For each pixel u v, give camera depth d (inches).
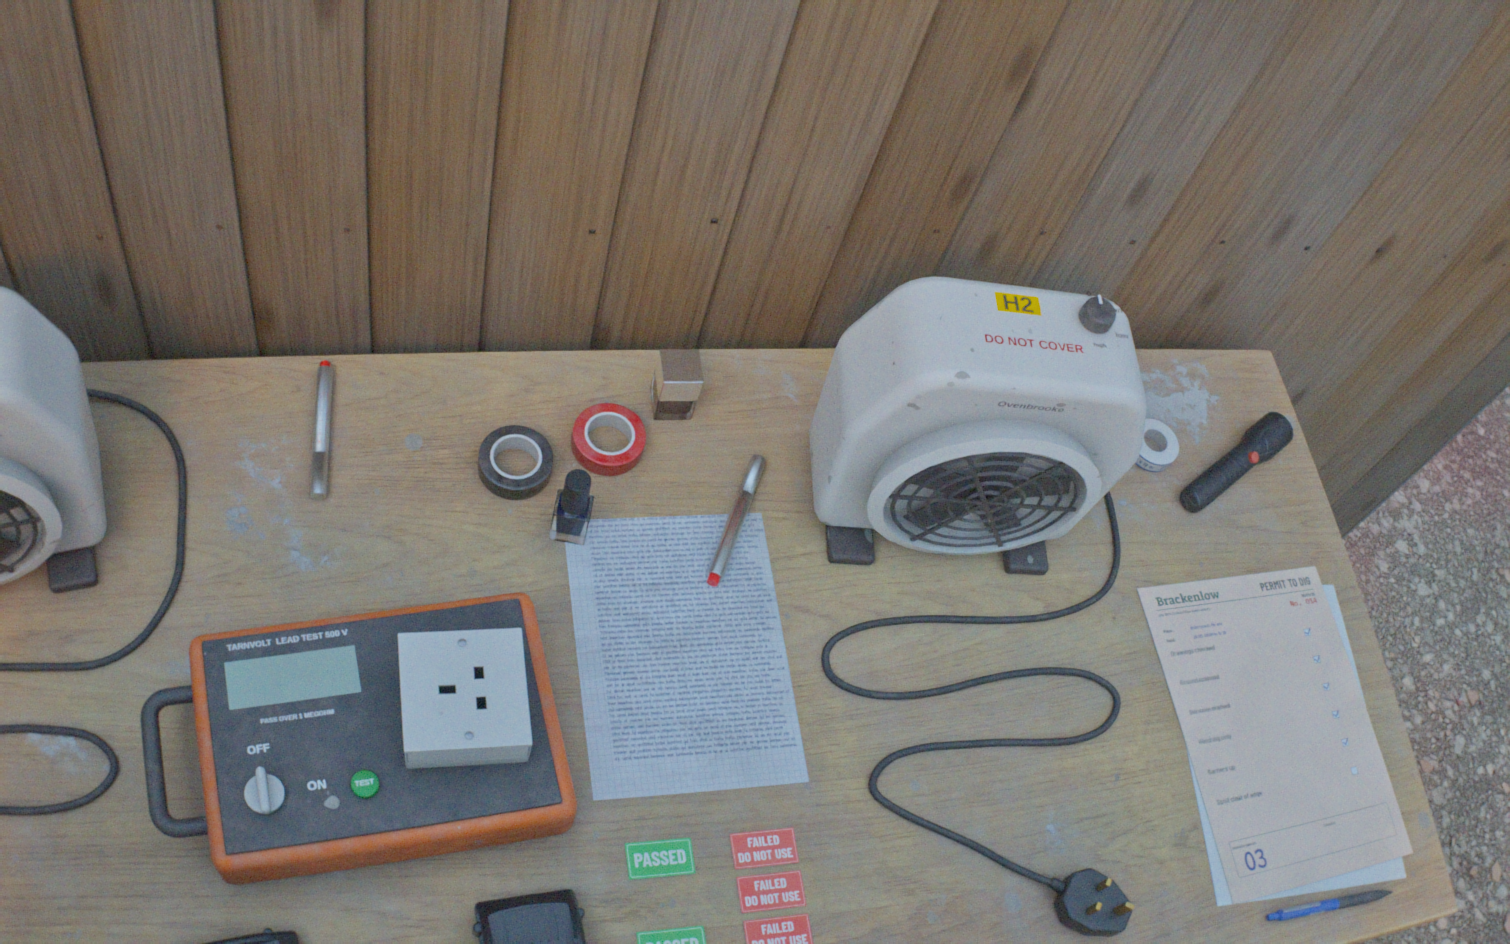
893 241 47.99
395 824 35.07
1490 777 87.53
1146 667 45.50
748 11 37.49
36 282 41.92
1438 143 47.05
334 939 35.45
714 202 44.58
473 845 36.70
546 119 40.08
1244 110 44.30
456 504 43.22
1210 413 52.10
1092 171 45.90
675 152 42.30
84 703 37.11
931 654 44.05
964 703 43.38
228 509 41.35
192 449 42.12
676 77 39.48
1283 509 50.43
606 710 40.73
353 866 35.83
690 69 39.25
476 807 35.81
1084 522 48.06
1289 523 50.15
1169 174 46.69
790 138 42.56
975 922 39.61
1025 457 40.42
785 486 46.18
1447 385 64.64
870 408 39.42
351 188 40.95
